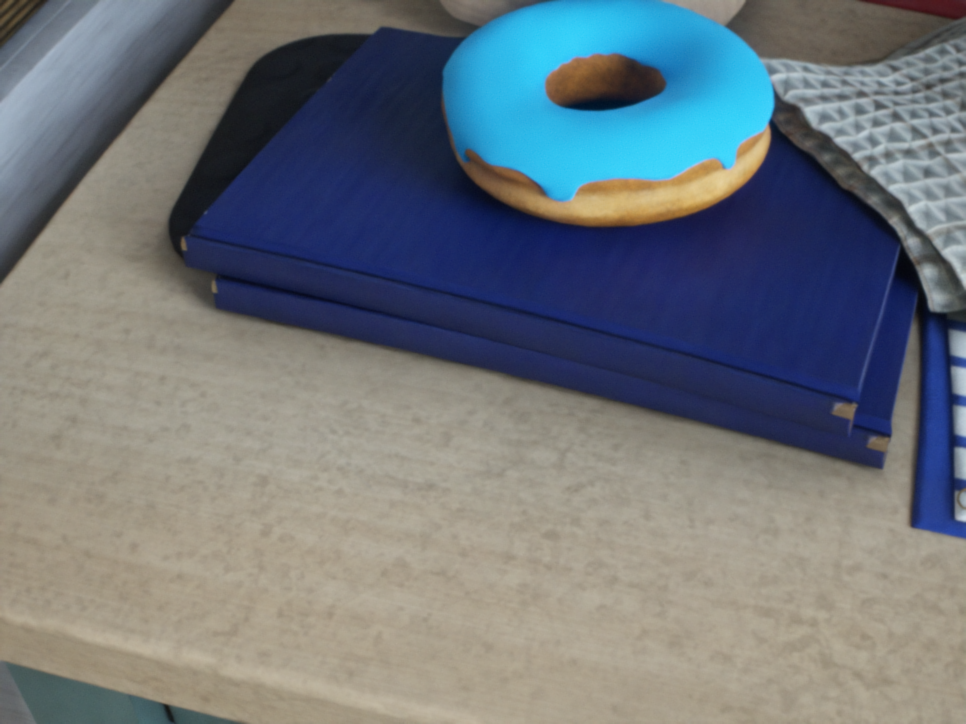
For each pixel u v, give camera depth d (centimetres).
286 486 35.0
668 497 34.3
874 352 35.5
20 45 51.0
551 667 31.3
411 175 39.2
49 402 37.4
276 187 39.1
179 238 41.3
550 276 36.1
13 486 35.4
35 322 39.6
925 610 31.9
